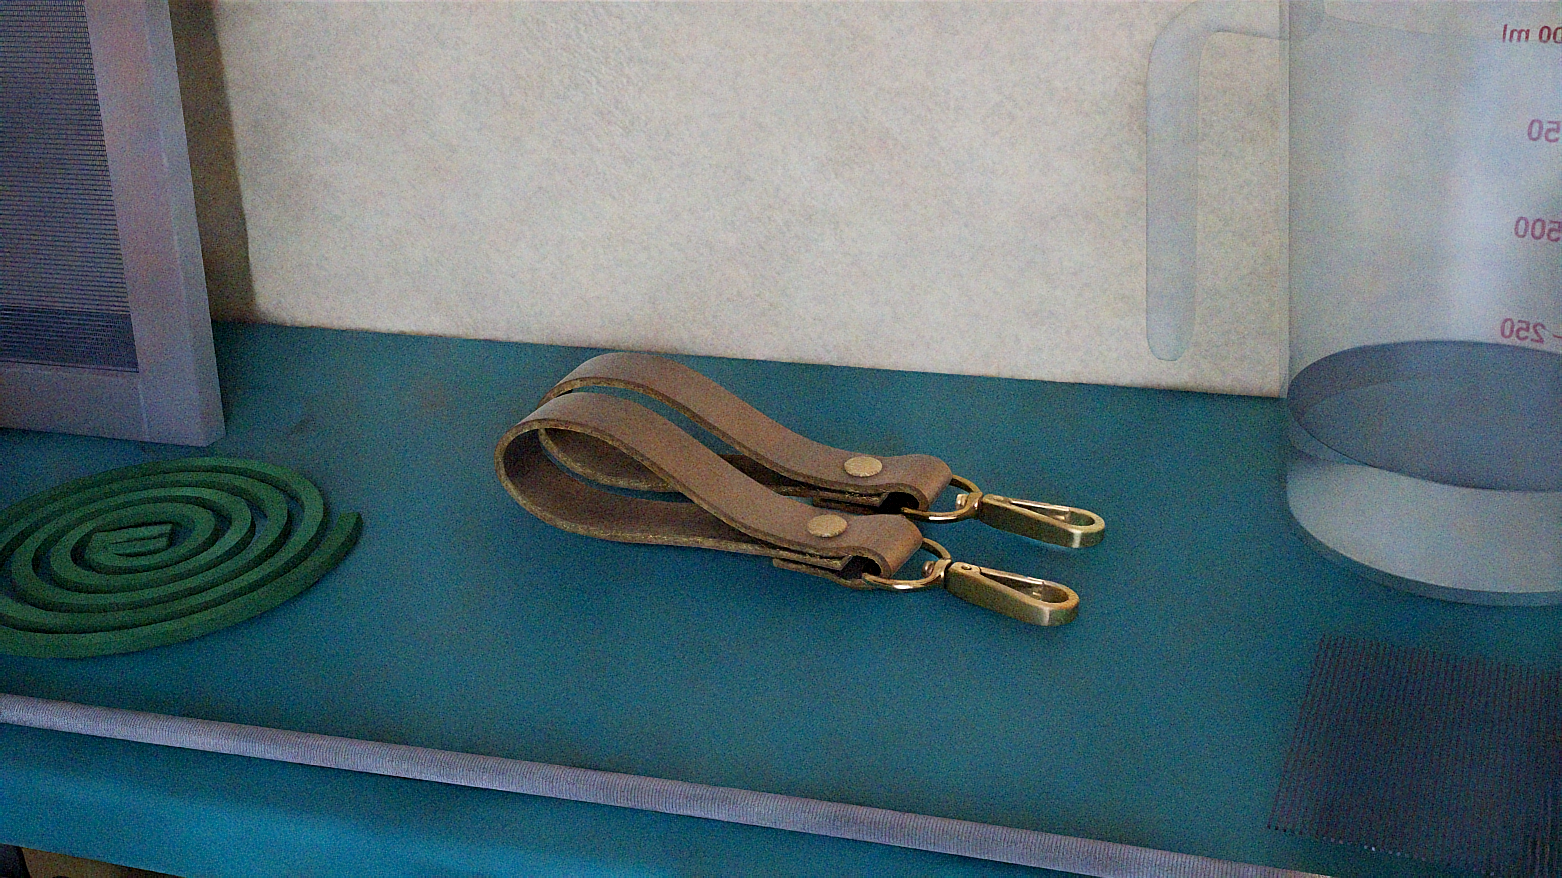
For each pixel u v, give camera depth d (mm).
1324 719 398
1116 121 554
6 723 426
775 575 472
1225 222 557
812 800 369
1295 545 472
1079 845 351
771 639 442
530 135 620
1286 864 353
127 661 449
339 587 479
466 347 639
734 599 462
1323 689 402
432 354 635
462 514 516
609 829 375
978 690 416
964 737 399
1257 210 552
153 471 546
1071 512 483
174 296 550
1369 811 367
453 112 626
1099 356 589
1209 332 574
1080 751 391
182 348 556
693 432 560
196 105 658
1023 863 354
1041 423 552
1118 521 490
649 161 610
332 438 571
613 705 419
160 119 531
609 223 625
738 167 600
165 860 401
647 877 361
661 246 623
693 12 582
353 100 636
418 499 526
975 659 429
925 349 608
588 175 620
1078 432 544
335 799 390
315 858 385
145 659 450
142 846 402
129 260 551
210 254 686
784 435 510
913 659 430
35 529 516
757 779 388
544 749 403
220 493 526
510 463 504
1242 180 549
